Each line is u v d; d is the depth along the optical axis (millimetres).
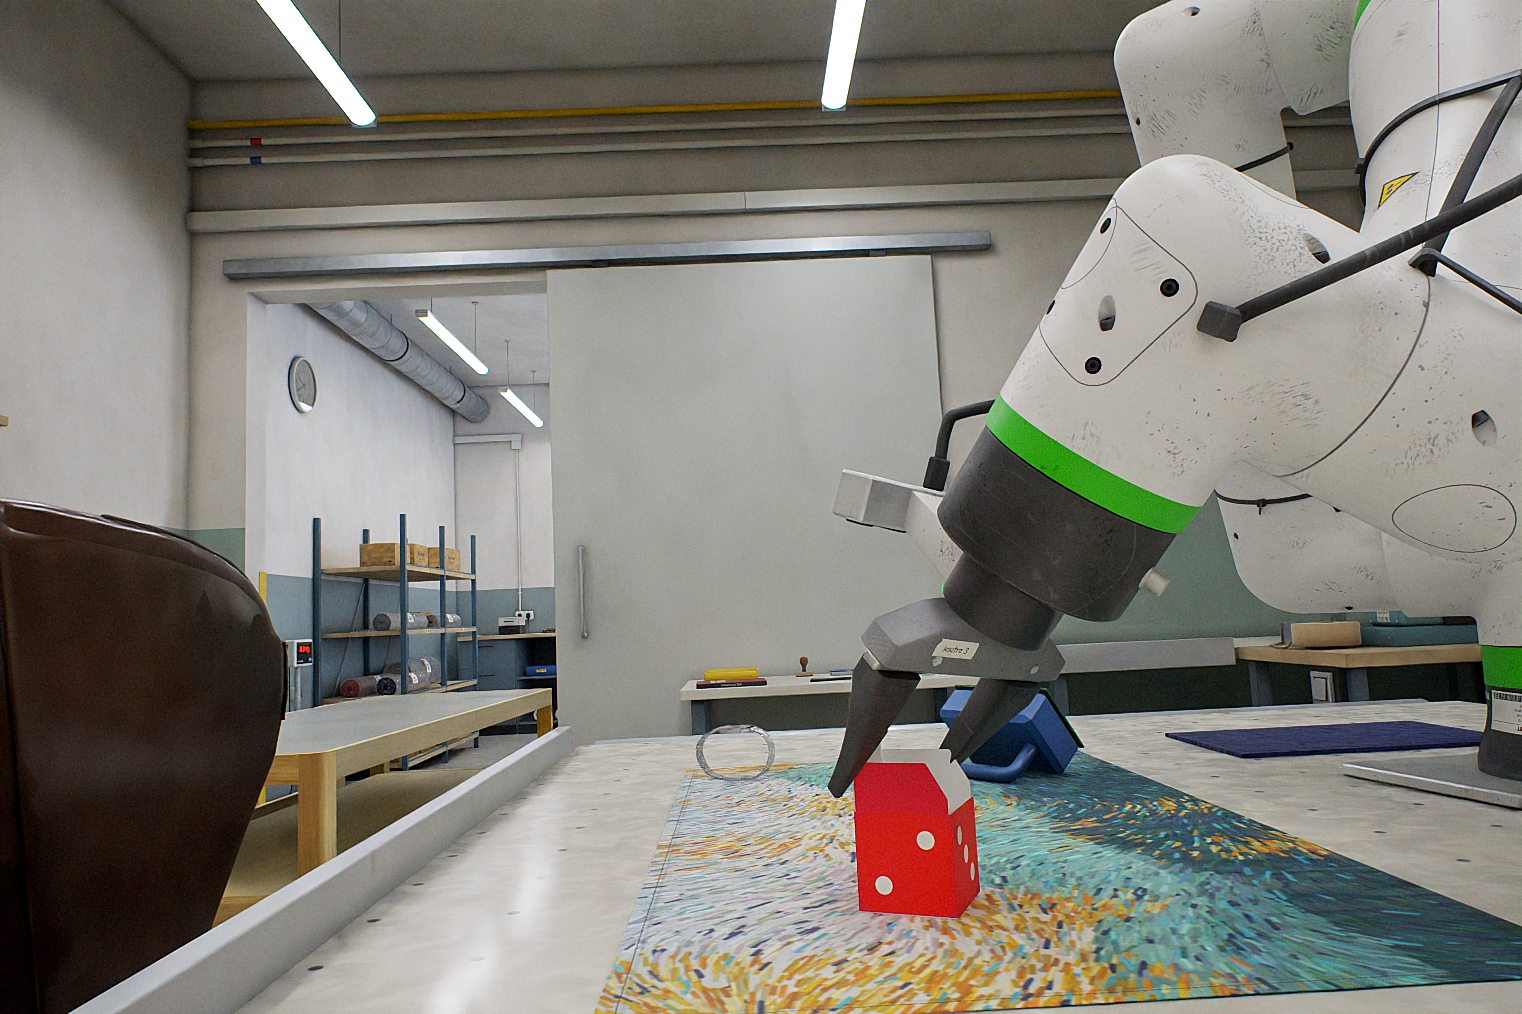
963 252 3725
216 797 763
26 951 592
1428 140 514
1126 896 524
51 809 603
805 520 3552
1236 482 849
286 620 6296
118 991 367
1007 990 404
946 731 1271
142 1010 361
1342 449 413
